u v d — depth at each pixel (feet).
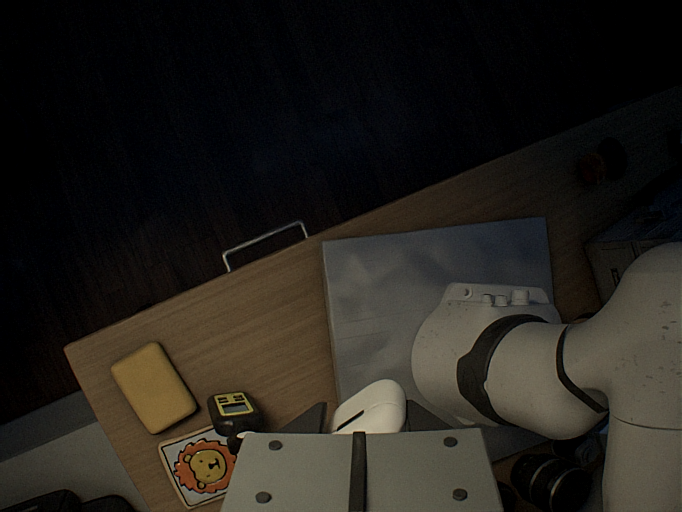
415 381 2.056
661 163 2.718
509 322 1.715
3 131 3.133
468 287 2.130
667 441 0.965
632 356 1.064
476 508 0.593
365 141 4.917
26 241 3.874
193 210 4.379
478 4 5.439
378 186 4.946
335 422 0.950
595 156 2.333
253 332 1.915
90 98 4.083
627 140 2.613
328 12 4.836
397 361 2.042
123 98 4.185
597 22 6.120
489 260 2.197
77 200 4.040
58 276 3.967
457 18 5.330
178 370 1.817
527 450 2.316
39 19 3.896
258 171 4.576
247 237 4.528
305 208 4.707
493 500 0.603
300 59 4.730
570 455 2.201
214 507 1.831
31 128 3.897
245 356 1.901
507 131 5.473
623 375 1.089
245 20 4.562
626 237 2.222
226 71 4.497
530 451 2.323
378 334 2.019
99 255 4.096
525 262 2.262
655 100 2.735
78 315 4.015
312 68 4.766
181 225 4.341
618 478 1.068
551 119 5.703
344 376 1.969
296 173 4.689
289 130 4.678
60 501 2.054
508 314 1.853
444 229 2.128
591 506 2.233
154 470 1.764
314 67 4.773
